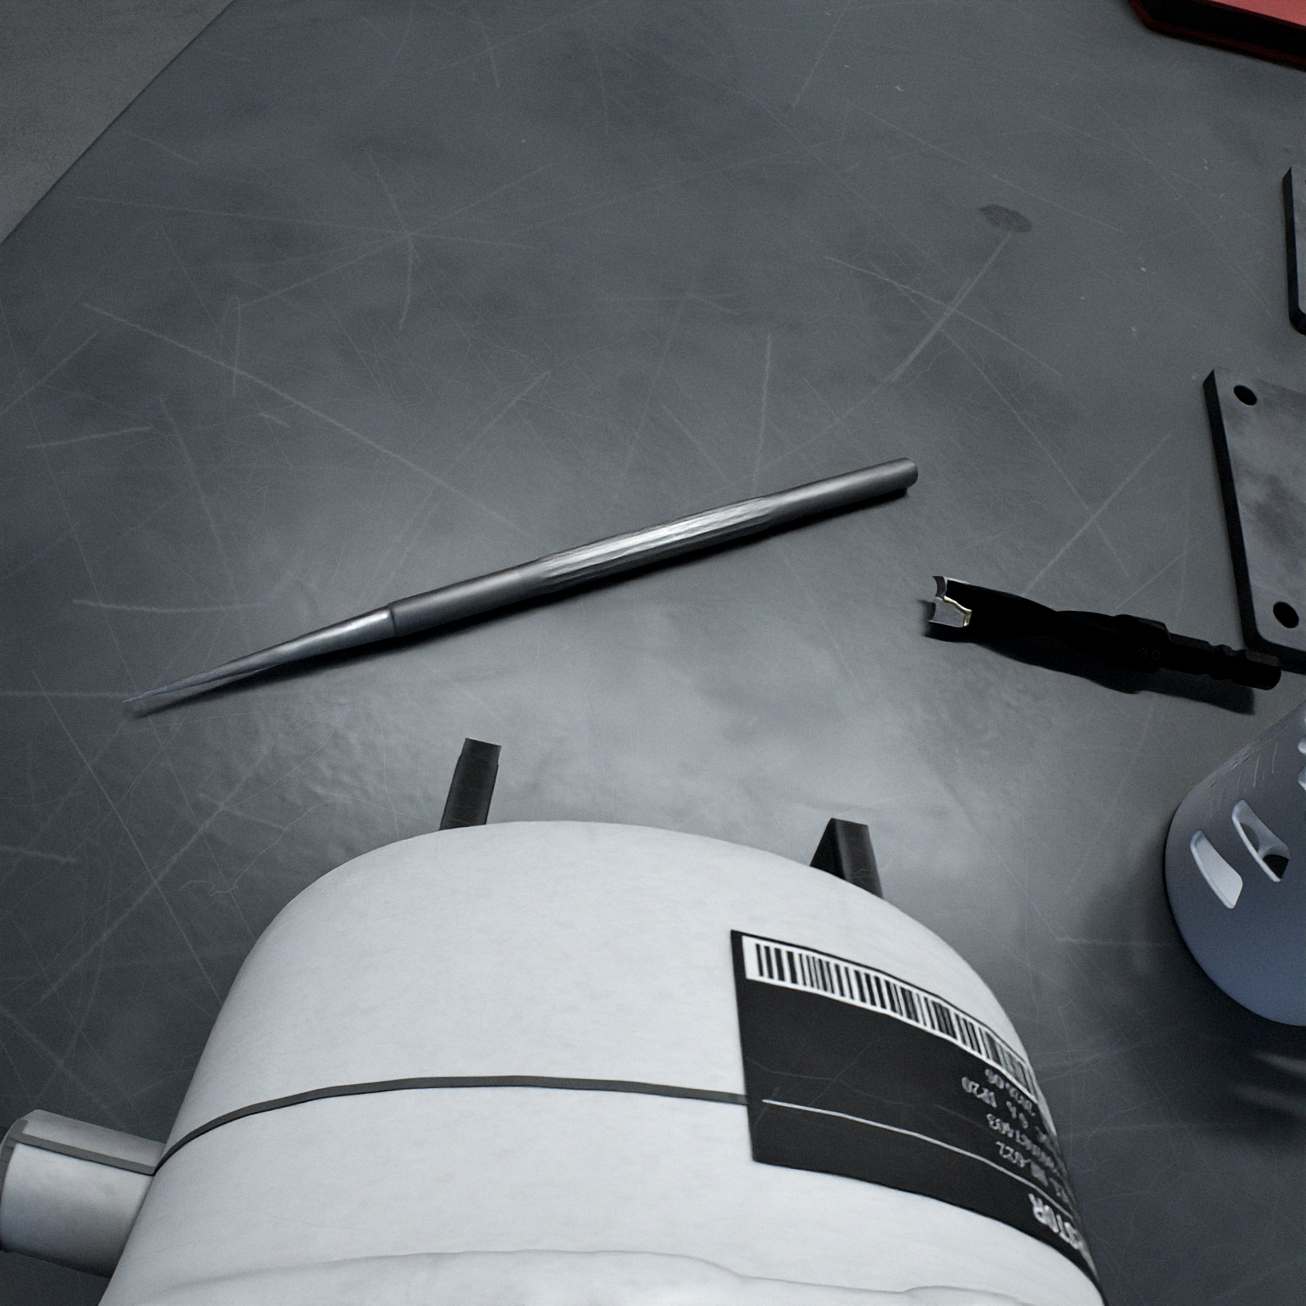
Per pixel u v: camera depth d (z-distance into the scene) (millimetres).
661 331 243
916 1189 70
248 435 211
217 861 170
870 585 218
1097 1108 173
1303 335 290
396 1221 61
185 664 185
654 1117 70
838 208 277
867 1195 68
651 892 89
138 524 197
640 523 216
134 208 237
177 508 200
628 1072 73
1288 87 371
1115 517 240
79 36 1597
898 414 243
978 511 233
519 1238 60
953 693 209
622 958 82
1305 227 311
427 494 211
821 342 250
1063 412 253
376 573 201
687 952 83
